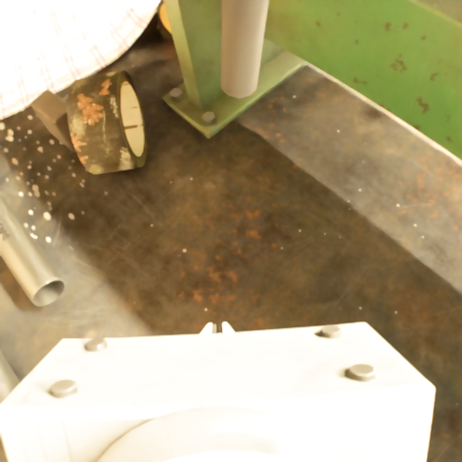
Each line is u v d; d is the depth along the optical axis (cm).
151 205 41.2
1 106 50.1
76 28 53.9
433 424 29.5
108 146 36.0
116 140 35.7
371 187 39.8
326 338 10.6
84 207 41.9
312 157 42.1
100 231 40.4
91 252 39.4
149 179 42.7
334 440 7.6
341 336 10.6
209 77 42.0
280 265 37.0
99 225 40.7
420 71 26.9
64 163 44.9
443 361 31.7
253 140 43.7
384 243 37.0
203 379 8.6
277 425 6.9
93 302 37.0
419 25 24.2
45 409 7.4
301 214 39.2
